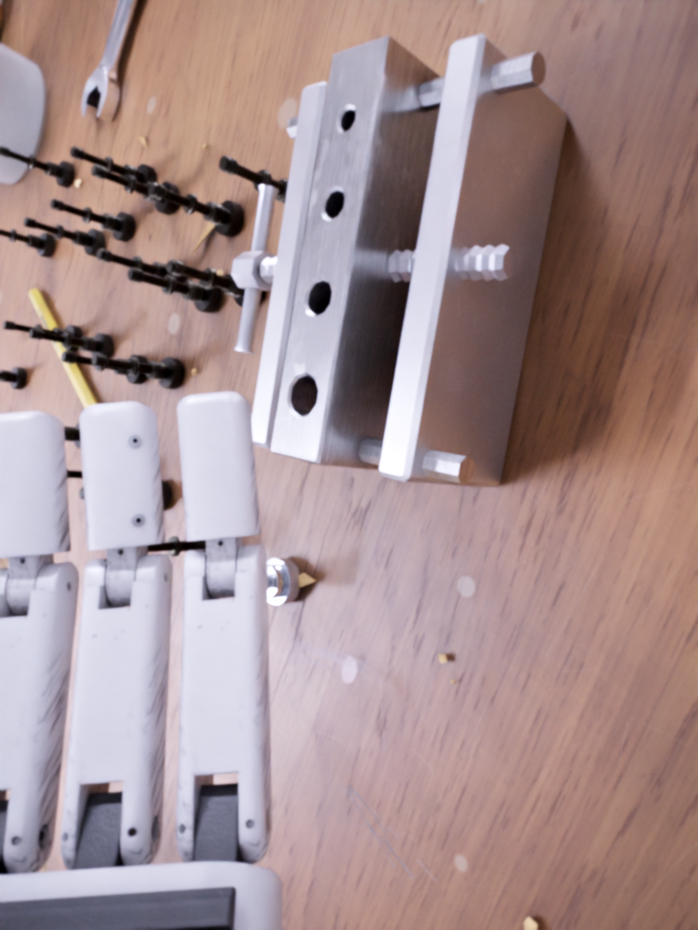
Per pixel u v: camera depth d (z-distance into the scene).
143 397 0.382
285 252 0.228
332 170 0.200
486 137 0.187
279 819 0.287
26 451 0.136
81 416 0.137
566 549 0.208
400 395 0.191
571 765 0.203
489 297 0.201
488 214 0.194
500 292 0.205
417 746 0.241
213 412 0.135
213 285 0.299
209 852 0.113
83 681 0.125
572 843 0.202
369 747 0.256
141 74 0.404
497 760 0.220
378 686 0.255
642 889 0.188
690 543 0.184
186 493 0.135
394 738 0.249
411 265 0.198
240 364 0.323
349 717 0.264
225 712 0.121
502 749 0.219
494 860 0.219
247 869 0.106
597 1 0.211
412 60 0.197
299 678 0.284
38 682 0.127
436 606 0.239
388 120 0.194
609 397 0.202
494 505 0.226
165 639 0.135
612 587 0.198
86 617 0.130
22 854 0.116
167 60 0.384
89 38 0.454
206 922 0.096
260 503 0.307
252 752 0.119
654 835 0.186
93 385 0.423
